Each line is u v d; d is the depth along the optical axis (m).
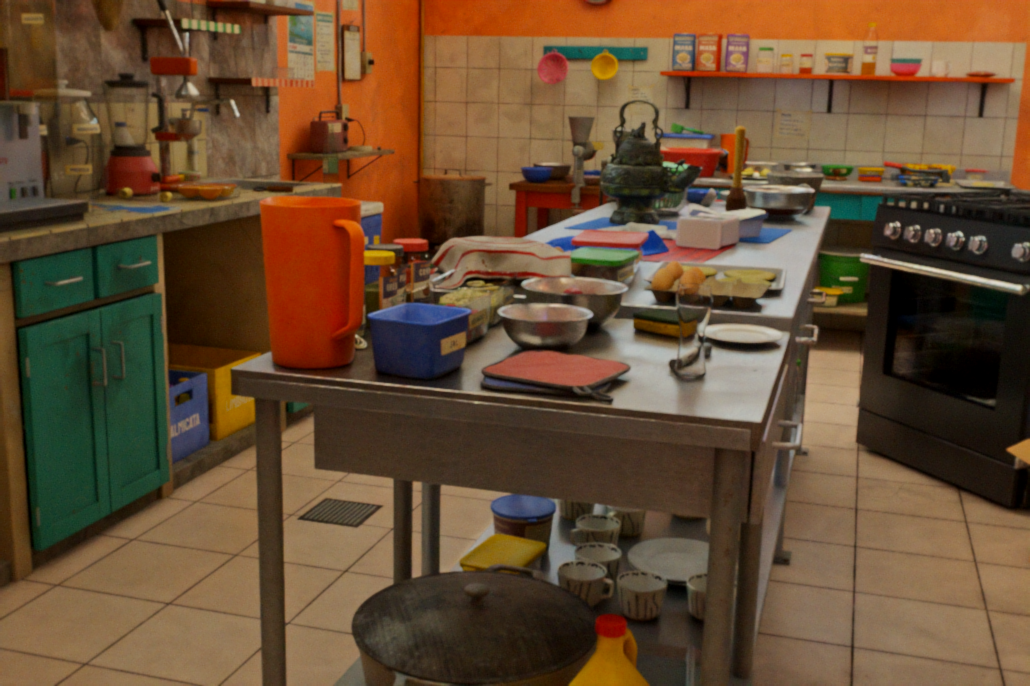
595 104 6.677
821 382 5.316
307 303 1.628
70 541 3.213
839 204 5.733
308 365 1.653
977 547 3.395
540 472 1.617
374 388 1.596
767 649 2.737
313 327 1.639
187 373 3.940
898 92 6.203
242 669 2.581
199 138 4.667
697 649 2.260
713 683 1.559
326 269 1.623
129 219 3.266
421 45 6.867
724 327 1.980
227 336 4.306
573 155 6.178
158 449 3.519
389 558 3.209
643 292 2.254
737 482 1.499
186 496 3.649
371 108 6.305
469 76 6.856
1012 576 3.194
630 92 6.605
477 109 6.882
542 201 6.326
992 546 3.406
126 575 3.056
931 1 6.068
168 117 4.092
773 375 1.697
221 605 2.895
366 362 1.710
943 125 6.173
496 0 6.718
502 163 6.906
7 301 2.871
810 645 2.762
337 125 5.549
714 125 6.511
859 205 5.707
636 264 2.452
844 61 6.063
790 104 6.373
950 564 3.266
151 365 3.453
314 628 2.785
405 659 1.830
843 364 5.687
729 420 1.463
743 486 1.538
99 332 3.188
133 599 2.916
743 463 1.504
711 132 6.524
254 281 4.227
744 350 1.860
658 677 2.106
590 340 1.904
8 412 2.908
